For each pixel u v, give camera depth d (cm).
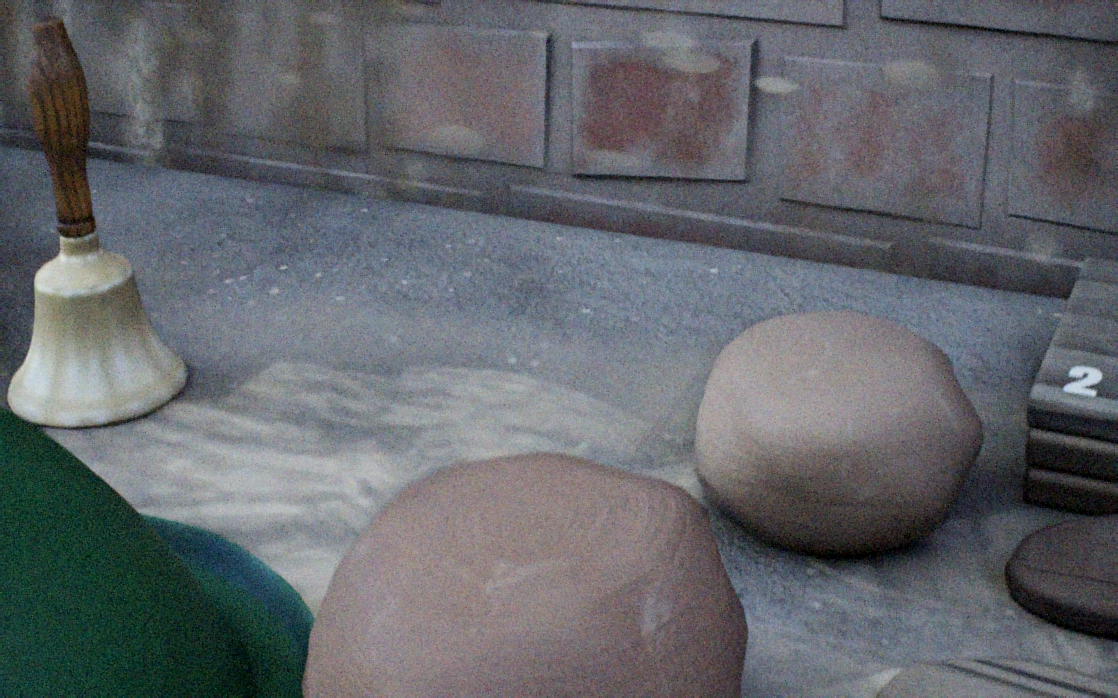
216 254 86.8
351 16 94.0
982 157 80.8
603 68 87.9
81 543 45.8
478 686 39.3
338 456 66.0
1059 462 60.1
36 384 69.5
